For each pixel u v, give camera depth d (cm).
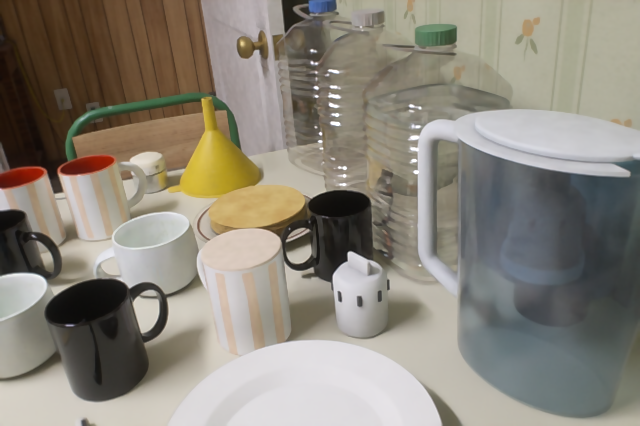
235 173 99.0
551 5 65.3
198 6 315.6
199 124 131.7
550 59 67.4
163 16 311.7
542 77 69.3
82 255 83.2
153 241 77.8
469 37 82.0
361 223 68.3
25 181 87.2
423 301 66.8
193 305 69.7
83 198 83.5
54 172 324.0
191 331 65.1
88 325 52.2
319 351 54.8
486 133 45.6
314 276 73.4
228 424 49.0
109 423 53.6
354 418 48.5
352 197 73.7
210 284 58.1
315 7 95.2
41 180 82.3
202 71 330.5
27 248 73.8
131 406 55.3
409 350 59.4
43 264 77.6
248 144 178.5
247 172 100.6
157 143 130.9
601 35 59.5
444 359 57.8
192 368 59.5
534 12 68.2
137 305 70.7
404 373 51.0
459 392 53.6
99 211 84.8
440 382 54.9
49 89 307.1
